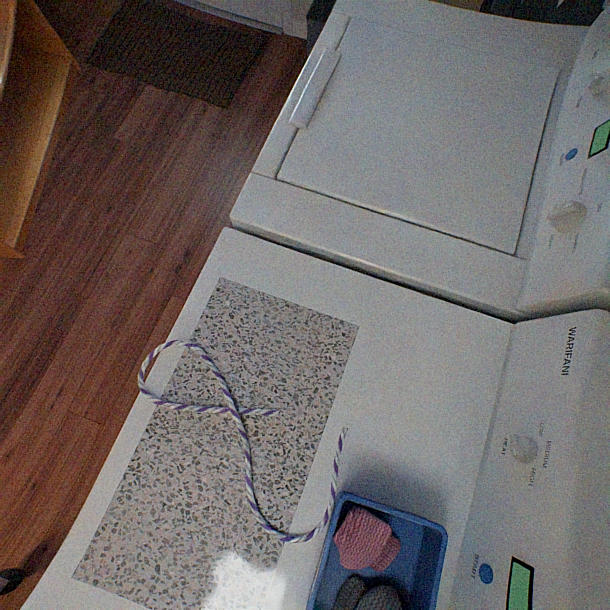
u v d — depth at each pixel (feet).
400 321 2.223
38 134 6.043
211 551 1.861
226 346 2.166
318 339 2.182
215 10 7.134
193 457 1.989
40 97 6.250
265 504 1.926
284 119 2.651
